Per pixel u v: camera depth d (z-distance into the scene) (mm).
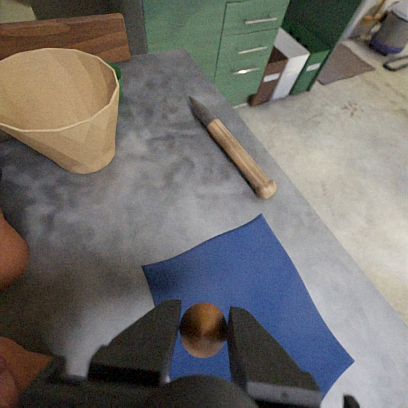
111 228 323
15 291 272
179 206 354
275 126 1726
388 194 1545
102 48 468
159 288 293
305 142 1684
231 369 146
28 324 258
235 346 142
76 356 250
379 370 282
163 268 306
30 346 249
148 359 109
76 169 341
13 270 261
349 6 1497
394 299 1199
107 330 265
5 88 290
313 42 1772
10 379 230
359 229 1380
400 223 1441
